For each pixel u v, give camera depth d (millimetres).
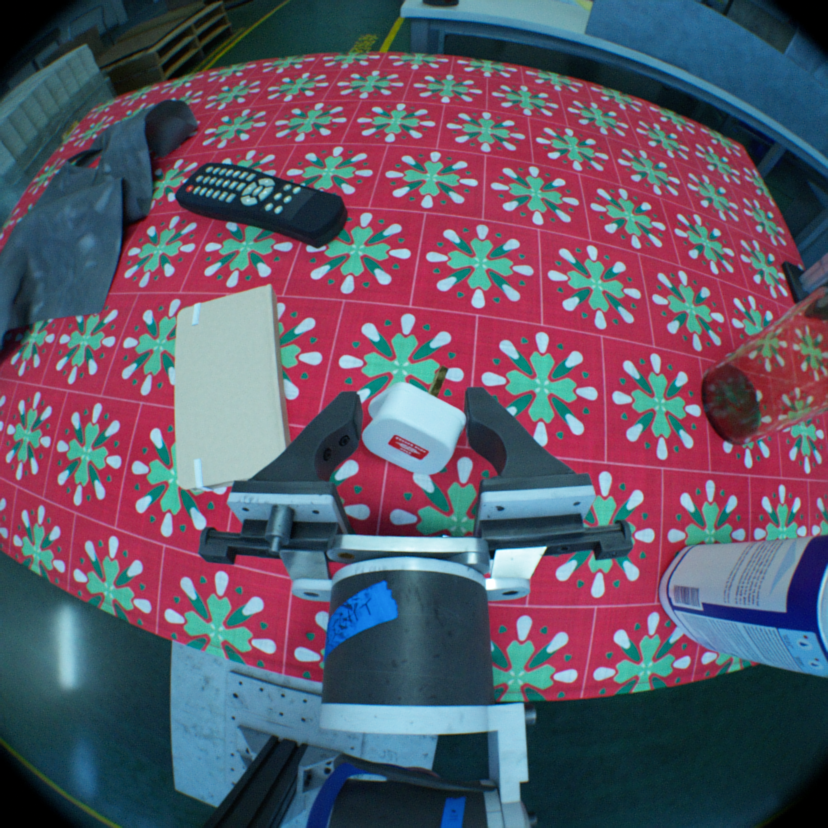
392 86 394
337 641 106
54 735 692
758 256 339
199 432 243
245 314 270
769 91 471
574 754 827
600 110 401
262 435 244
